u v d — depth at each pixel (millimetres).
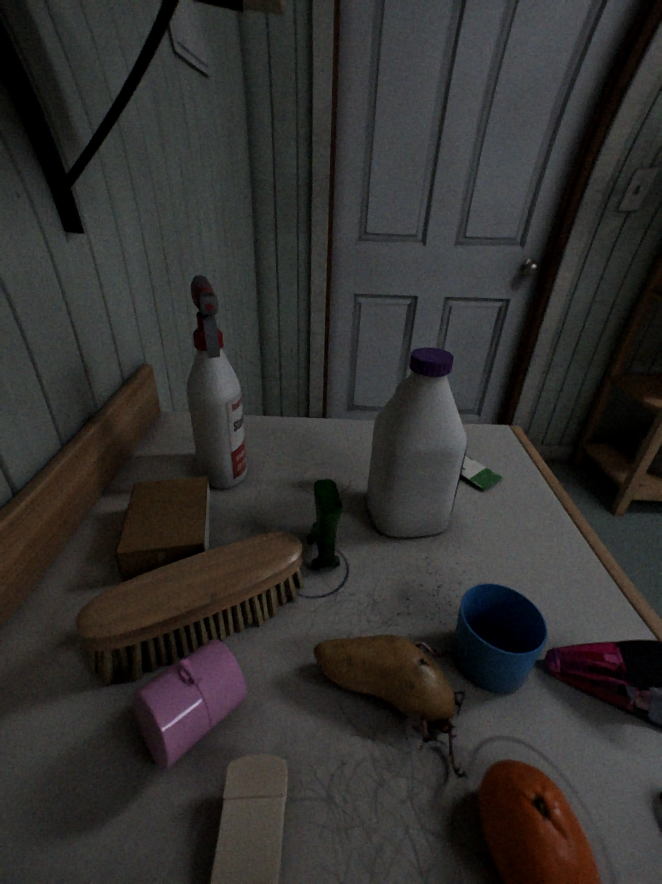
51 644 429
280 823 313
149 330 791
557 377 2129
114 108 487
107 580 490
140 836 325
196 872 313
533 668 427
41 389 509
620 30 1641
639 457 1877
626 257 1861
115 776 348
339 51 1620
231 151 1386
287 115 1615
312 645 434
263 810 315
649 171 1718
